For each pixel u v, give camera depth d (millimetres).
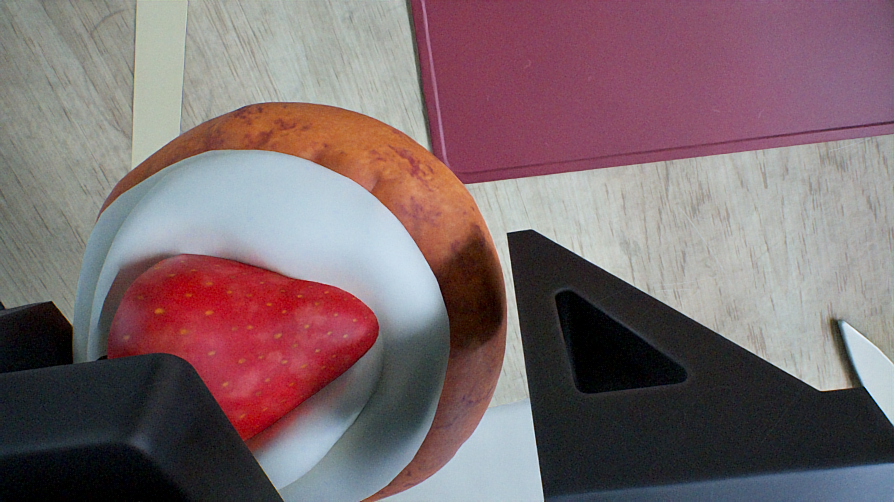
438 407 90
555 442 56
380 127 95
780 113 265
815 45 254
